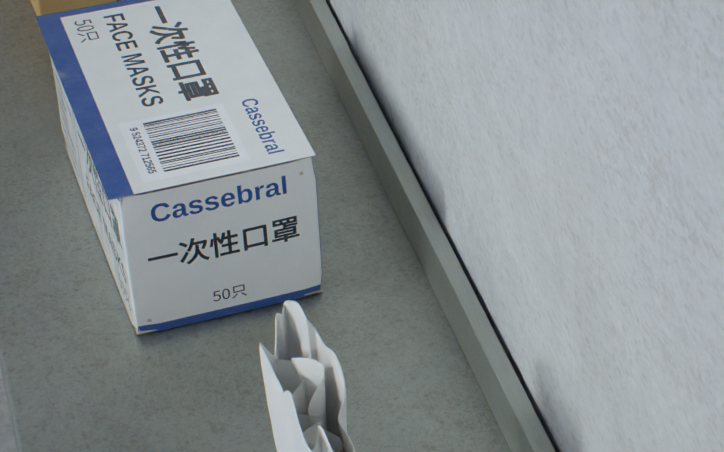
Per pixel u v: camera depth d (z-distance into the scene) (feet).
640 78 2.421
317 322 3.495
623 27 2.445
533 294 3.079
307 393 2.865
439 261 3.471
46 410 3.320
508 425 3.212
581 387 2.922
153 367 3.404
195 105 3.502
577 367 2.922
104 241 3.602
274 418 2.866
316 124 3.987
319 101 4.053
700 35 2.206
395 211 3.744
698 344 2.402
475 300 3.382
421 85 3.534
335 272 3.607
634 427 2.711
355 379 3.374
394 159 3.715
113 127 3.449
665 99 2.351
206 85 3.553
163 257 3.386
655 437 2.631
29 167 3.876
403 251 3.654
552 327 3.011
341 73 3.992
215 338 3.463
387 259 3.636
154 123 3.458
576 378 2.938
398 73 3.693
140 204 3.310
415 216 3.584
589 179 2.694
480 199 3.284
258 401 3.332
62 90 3.714
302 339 2.910
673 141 2.352
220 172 3.340
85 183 3.682
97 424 3.292
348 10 4.022
